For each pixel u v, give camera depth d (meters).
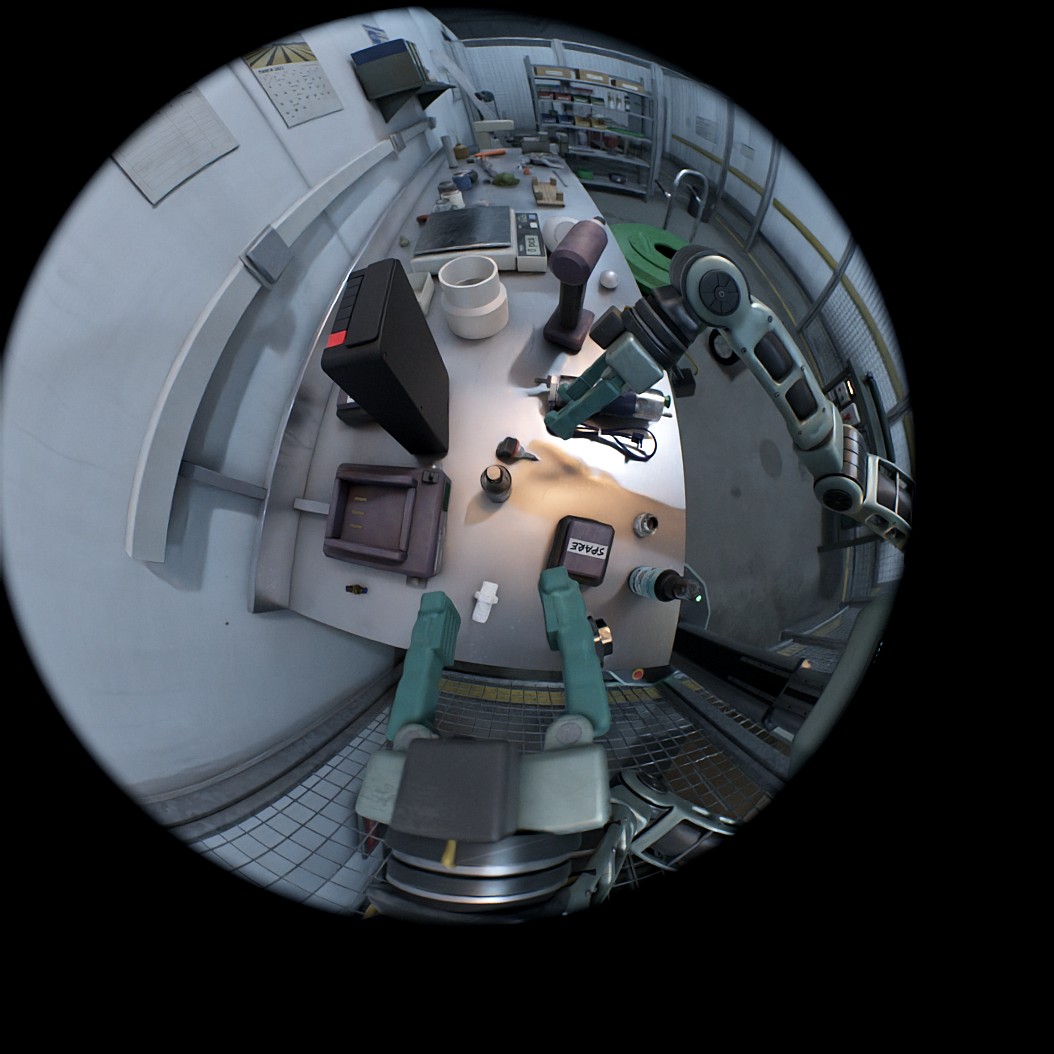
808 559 0.706
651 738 0.747
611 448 0.394
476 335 0.490
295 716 0.415
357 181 0.481
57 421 0.074
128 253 0.101
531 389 0.449
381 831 0.507
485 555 0.393
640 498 0.364
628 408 0.358
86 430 0.119
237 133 0.120
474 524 0.409
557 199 0.600
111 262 0.082
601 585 0.344
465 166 0.865
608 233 0.535
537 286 0.513
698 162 1.628
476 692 1.063
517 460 0.421
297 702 0.435
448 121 0.984
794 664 0.157
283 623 0.448
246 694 0.312
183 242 0.175
